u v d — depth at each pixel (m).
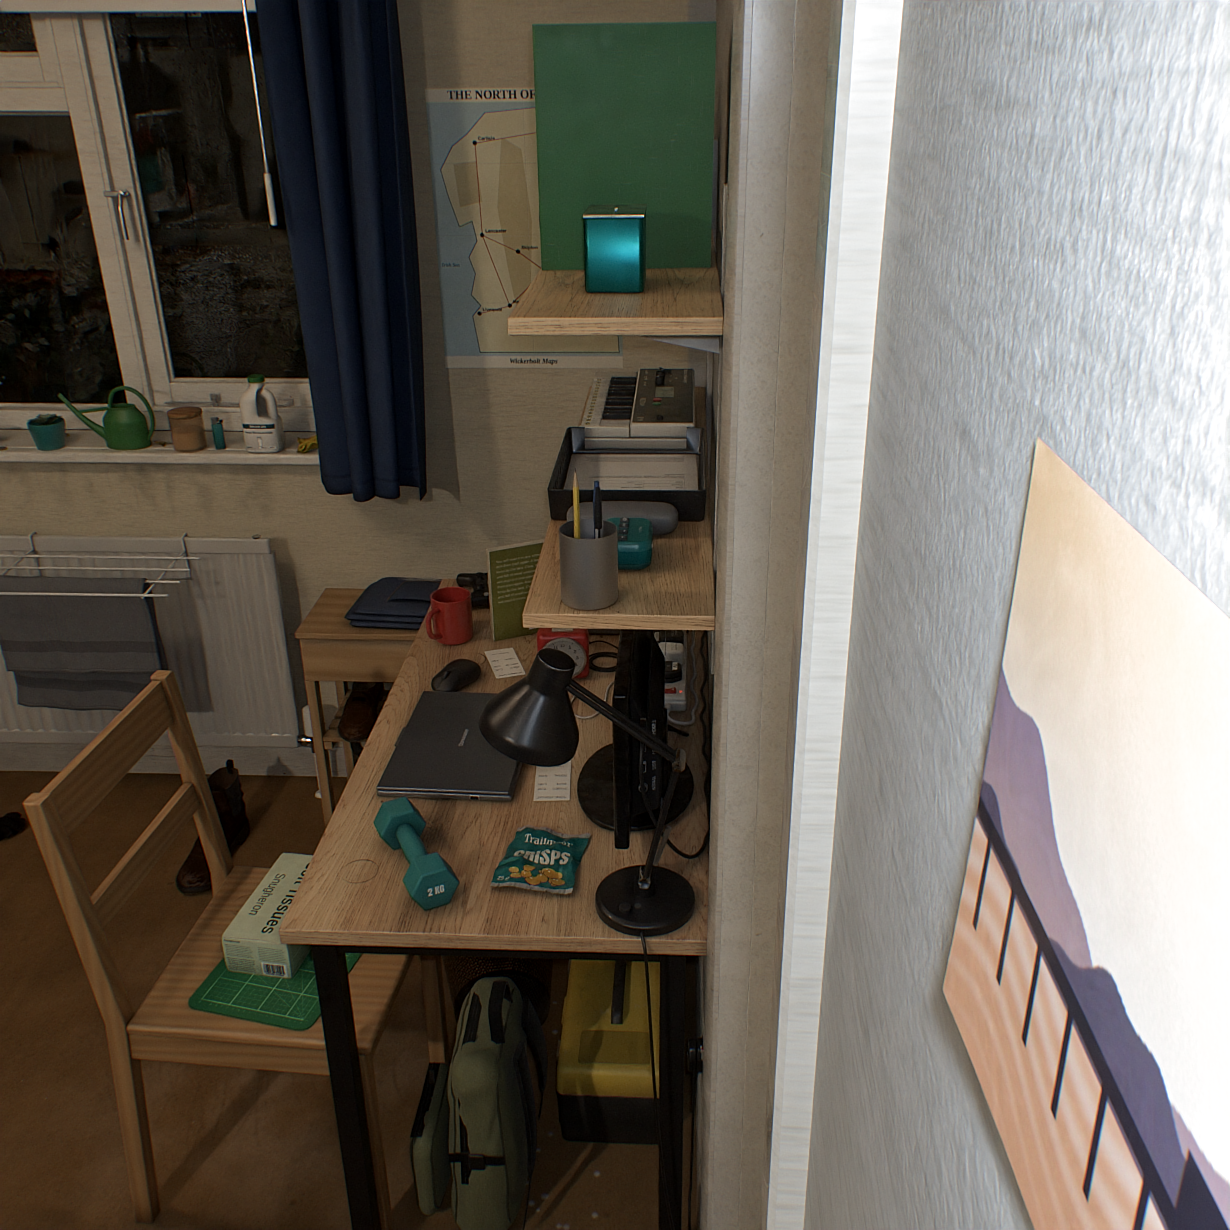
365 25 2.351
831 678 0.389
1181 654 0.127
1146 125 0.142
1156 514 0.137
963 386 0.231
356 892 1.700
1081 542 0.159
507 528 2.986
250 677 3.091
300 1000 1.909
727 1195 1.684
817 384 0.353
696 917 1.642
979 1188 0.213
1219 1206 0.119
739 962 1.505
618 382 2.286
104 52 2.732
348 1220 2.064
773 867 1.425
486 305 2.751
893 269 0.312
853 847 0.368
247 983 1.946
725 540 1.274
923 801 0.264
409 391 2.757
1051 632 0.170
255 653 3.058
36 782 3.317
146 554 2.955
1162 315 0.136
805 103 1.066
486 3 2.488
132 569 2.831
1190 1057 0.125
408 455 2.821
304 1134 2.228
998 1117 0.191
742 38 1.068
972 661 0.221
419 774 1.938
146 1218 2.062
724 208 1.385
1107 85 0.156
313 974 1.962
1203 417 0.125
